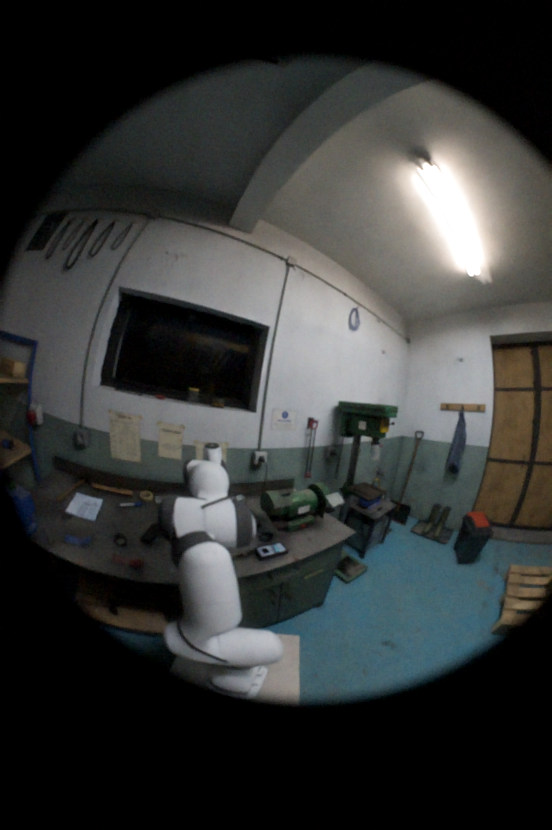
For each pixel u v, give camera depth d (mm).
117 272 568
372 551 1332
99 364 602
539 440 954
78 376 466
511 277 914
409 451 2298
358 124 294
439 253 1158
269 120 288
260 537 640
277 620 443
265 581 459
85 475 405
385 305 2225
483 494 1443
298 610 534
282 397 1291
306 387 1417
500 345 1633
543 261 446
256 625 360
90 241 358
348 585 880
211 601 112
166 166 413
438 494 1760
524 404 1259
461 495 1499
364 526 1406
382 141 377
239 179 735
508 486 1166
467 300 1627
